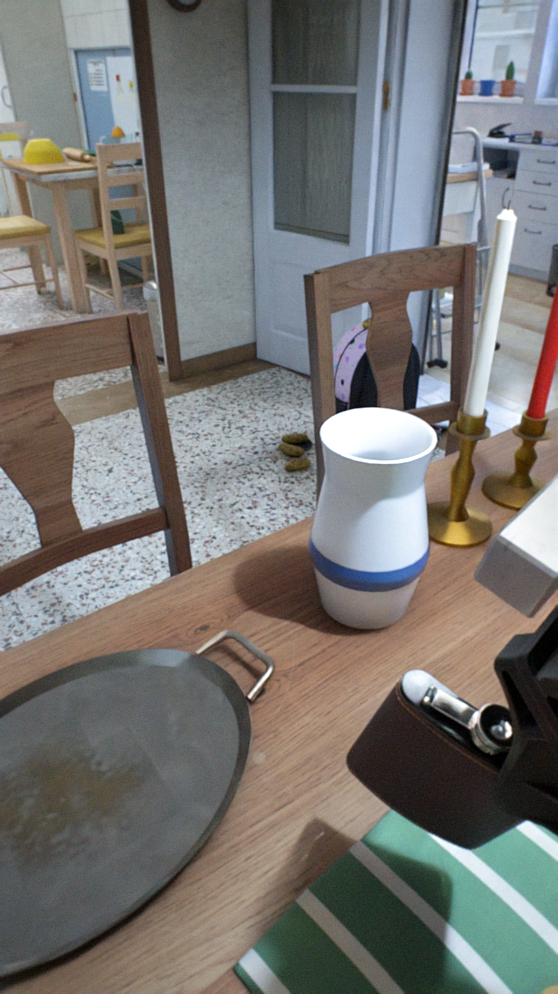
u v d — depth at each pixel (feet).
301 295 9.434
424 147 8.152
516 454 2.637
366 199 8.082
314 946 1.334
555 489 0.805
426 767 1.181
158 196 8.506
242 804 1.602
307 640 2.054
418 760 1.184
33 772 1.665
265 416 8.890
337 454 1.786
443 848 1.498
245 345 10.391
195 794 1.611
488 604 2.183
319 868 1.474
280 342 10.090
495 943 1.340
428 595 2.222
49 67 13.789
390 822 1.550
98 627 2.109
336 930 1.358
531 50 13.990
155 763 1.683
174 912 1.400
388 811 1.573
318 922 1.371
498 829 1.212
